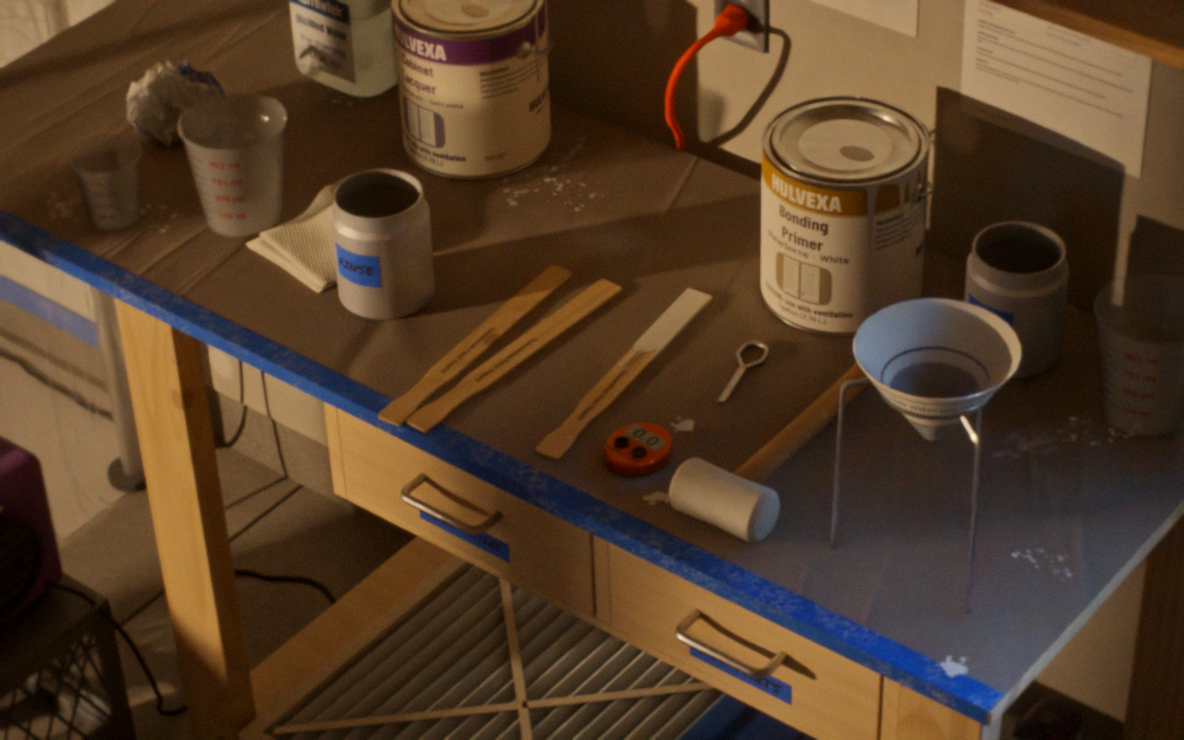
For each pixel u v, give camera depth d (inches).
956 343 96.51
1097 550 100.25
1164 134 106.48
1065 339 110.44
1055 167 110.92
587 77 125.77
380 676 133.75
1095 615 122.96
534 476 104.45
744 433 106.21
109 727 139.59
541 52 118.46
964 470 104.09
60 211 119.68
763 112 119.83
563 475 104.48
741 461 104.87
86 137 124.42
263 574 152.91
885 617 97.74
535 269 115.20
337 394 108.77
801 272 109.59
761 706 103.49
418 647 135.45
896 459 104.72
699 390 108.41
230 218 116.71
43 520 132.63
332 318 112.83
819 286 109.57
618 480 104.17
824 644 97.58
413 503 108.09
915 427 95.87
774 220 109.39
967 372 96.24
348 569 153.48
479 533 106.79
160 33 131.66
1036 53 108.40
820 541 101.09
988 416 106.65
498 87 117.97
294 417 155.85
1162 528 101.44
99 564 154.26
